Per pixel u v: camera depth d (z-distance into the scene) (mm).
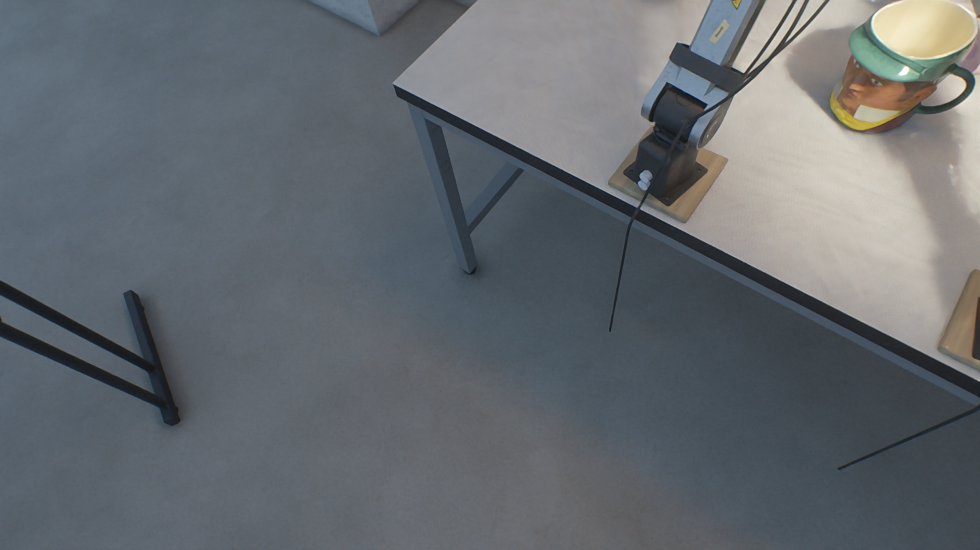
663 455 1396
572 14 1101
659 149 807
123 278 1813
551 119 983
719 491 1346
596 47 1053
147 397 1473
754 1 668
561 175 946
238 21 2359
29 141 2154
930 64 766
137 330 1660
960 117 897
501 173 1576
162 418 1527
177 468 1508
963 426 1356
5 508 1506
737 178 888
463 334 1601
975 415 1364
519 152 972
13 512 1499
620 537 1322
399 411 1517
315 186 1906
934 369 745
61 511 1487
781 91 959
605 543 1320
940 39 844
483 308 1632
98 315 1758
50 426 1602
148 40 2363
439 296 1665
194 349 1668
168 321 1721
